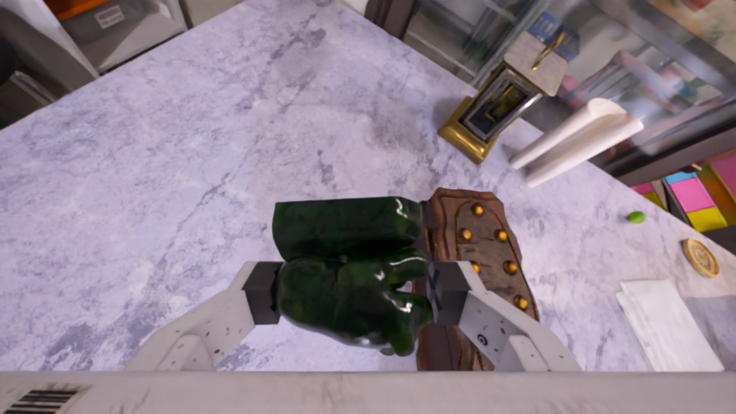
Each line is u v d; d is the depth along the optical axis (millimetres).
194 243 319
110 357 256
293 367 297
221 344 78
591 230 552
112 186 318
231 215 345
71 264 276
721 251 671
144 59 403
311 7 581
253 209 357
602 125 442
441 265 92
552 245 499
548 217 528
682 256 611
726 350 523
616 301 489
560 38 376
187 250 313
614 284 506
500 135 594
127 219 308
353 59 550
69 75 916
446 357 282
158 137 359
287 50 503
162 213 322
